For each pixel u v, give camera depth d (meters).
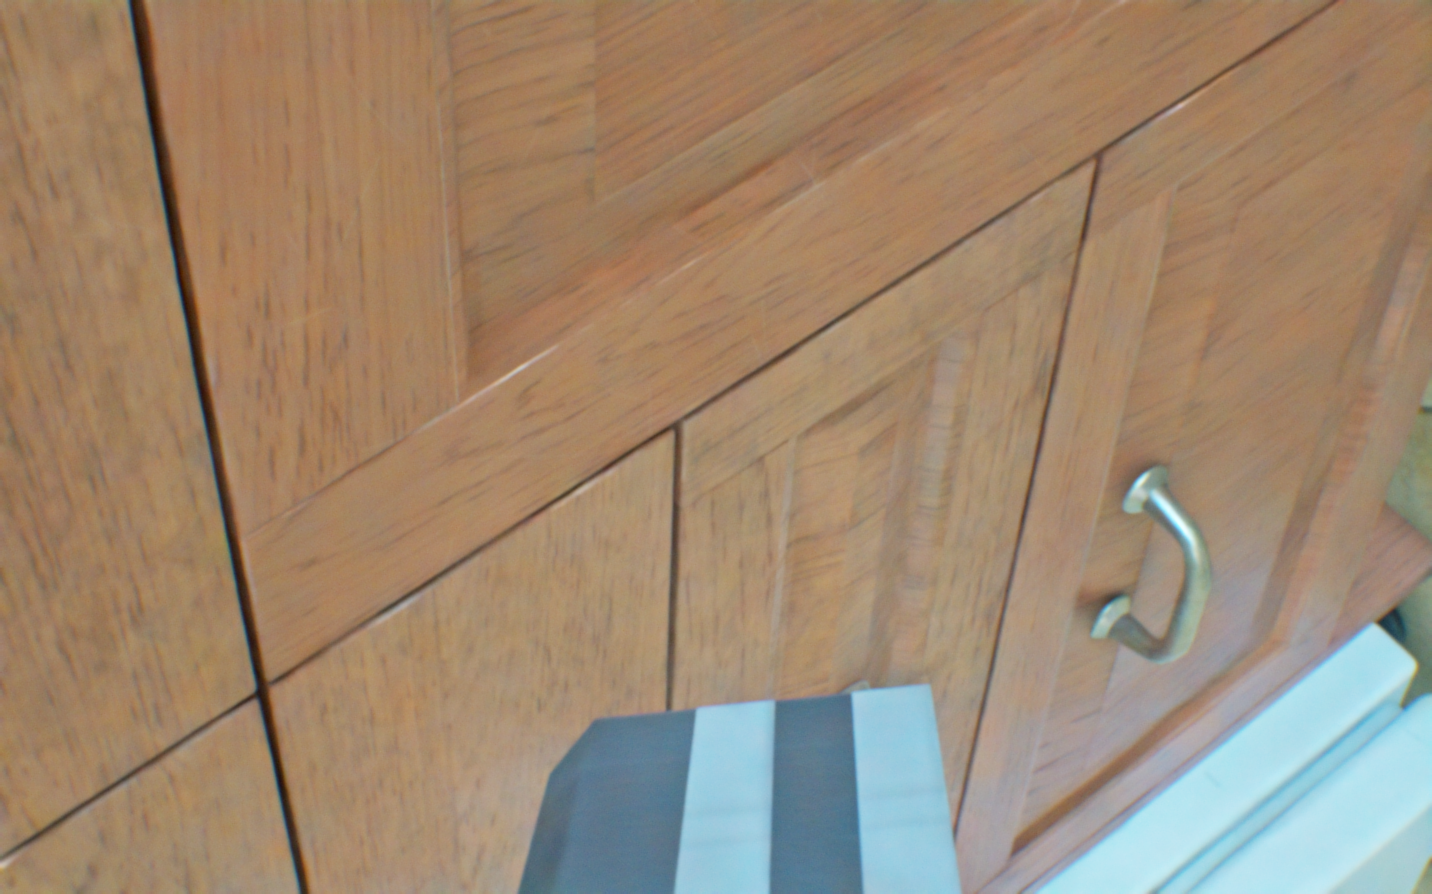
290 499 0.701
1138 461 1.112
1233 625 1.342
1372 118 1.031
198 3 0.555
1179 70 0.886
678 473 0.841
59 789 0.716
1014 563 1.082
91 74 0.547
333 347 0.670
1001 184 0.854
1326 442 1.265
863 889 0.086
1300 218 1.047
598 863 0.091
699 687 0.952
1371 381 1.250
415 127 0.633
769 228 0.775
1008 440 0.992
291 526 0.709
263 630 0.733
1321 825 1.479
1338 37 0.955
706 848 0.091
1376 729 1.531
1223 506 1.210
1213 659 1.357
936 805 0.093
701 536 0.875
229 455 0.670
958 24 0.782
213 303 0.625
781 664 1.008
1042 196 0.879
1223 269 1.028
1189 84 0.898
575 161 0.692
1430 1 0.991
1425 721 1.521
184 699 0.729
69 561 0.652
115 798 0.738
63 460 0.625
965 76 0.799
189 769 0.755
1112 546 1.159
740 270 0.780
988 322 0.915
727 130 0.730
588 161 0.695
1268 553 1.303
